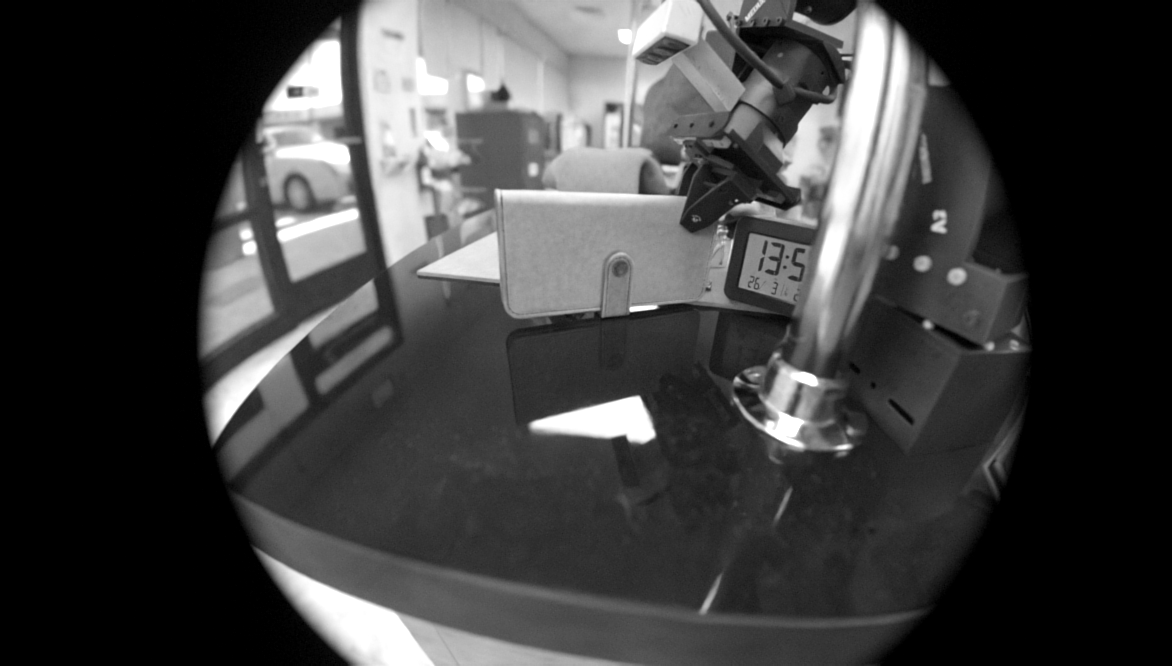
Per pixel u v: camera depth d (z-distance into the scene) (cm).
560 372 24.2
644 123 105.2
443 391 21.7
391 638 76.9
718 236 43.7
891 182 14.5
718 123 24.3
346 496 14.6
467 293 35.3
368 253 269.7
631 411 21.1
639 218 29.2
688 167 30.8
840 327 17.8
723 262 45.8
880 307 20.8
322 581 15.3
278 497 13.9
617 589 12.4
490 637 14.7
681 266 32.9
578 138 700.7
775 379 20.9
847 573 12.8
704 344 28.8
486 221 65.7
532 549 13.5
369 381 22.0
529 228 26.2
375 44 224.6
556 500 15.6
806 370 19.5
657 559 13.4
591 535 14.2
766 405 21.4
